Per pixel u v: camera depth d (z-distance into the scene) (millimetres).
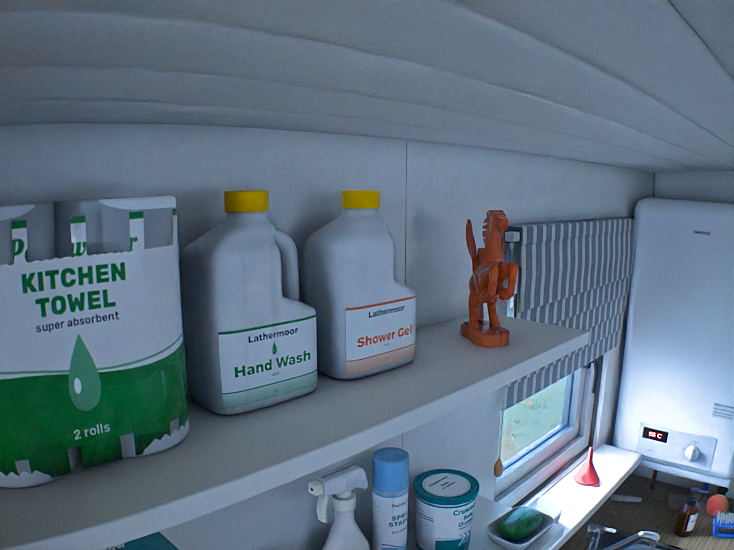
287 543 772
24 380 373
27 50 266
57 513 352
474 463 1111
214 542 679
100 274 416
